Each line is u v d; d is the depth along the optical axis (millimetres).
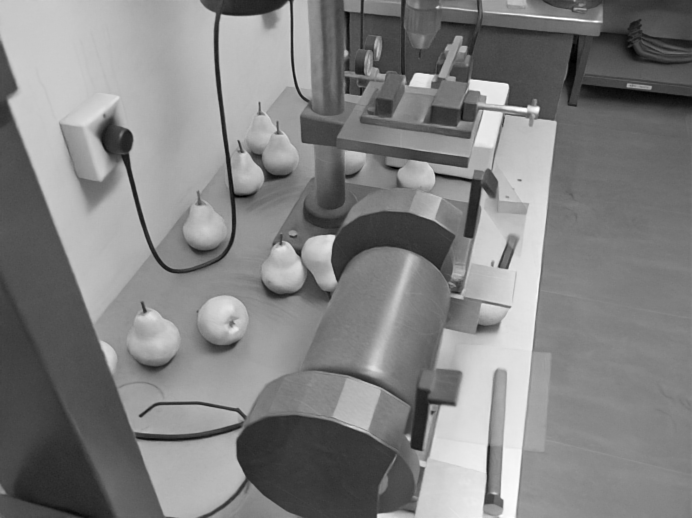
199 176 1187
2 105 292
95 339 396
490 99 1277
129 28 903
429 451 748
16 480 470
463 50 1248
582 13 1711
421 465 610
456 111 856
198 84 1121
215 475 754
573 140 2964
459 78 1265
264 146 1253
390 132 886
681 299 2178
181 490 741
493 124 1202
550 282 2245
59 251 348
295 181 1215
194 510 722
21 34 718
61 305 358
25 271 326
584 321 2103
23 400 387
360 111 932
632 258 2338
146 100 976
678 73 3090
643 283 2238
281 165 1194
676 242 2405
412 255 715
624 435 1779
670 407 1848
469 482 590
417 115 897
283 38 1460
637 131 3020
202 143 1174
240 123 1318
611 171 2767
